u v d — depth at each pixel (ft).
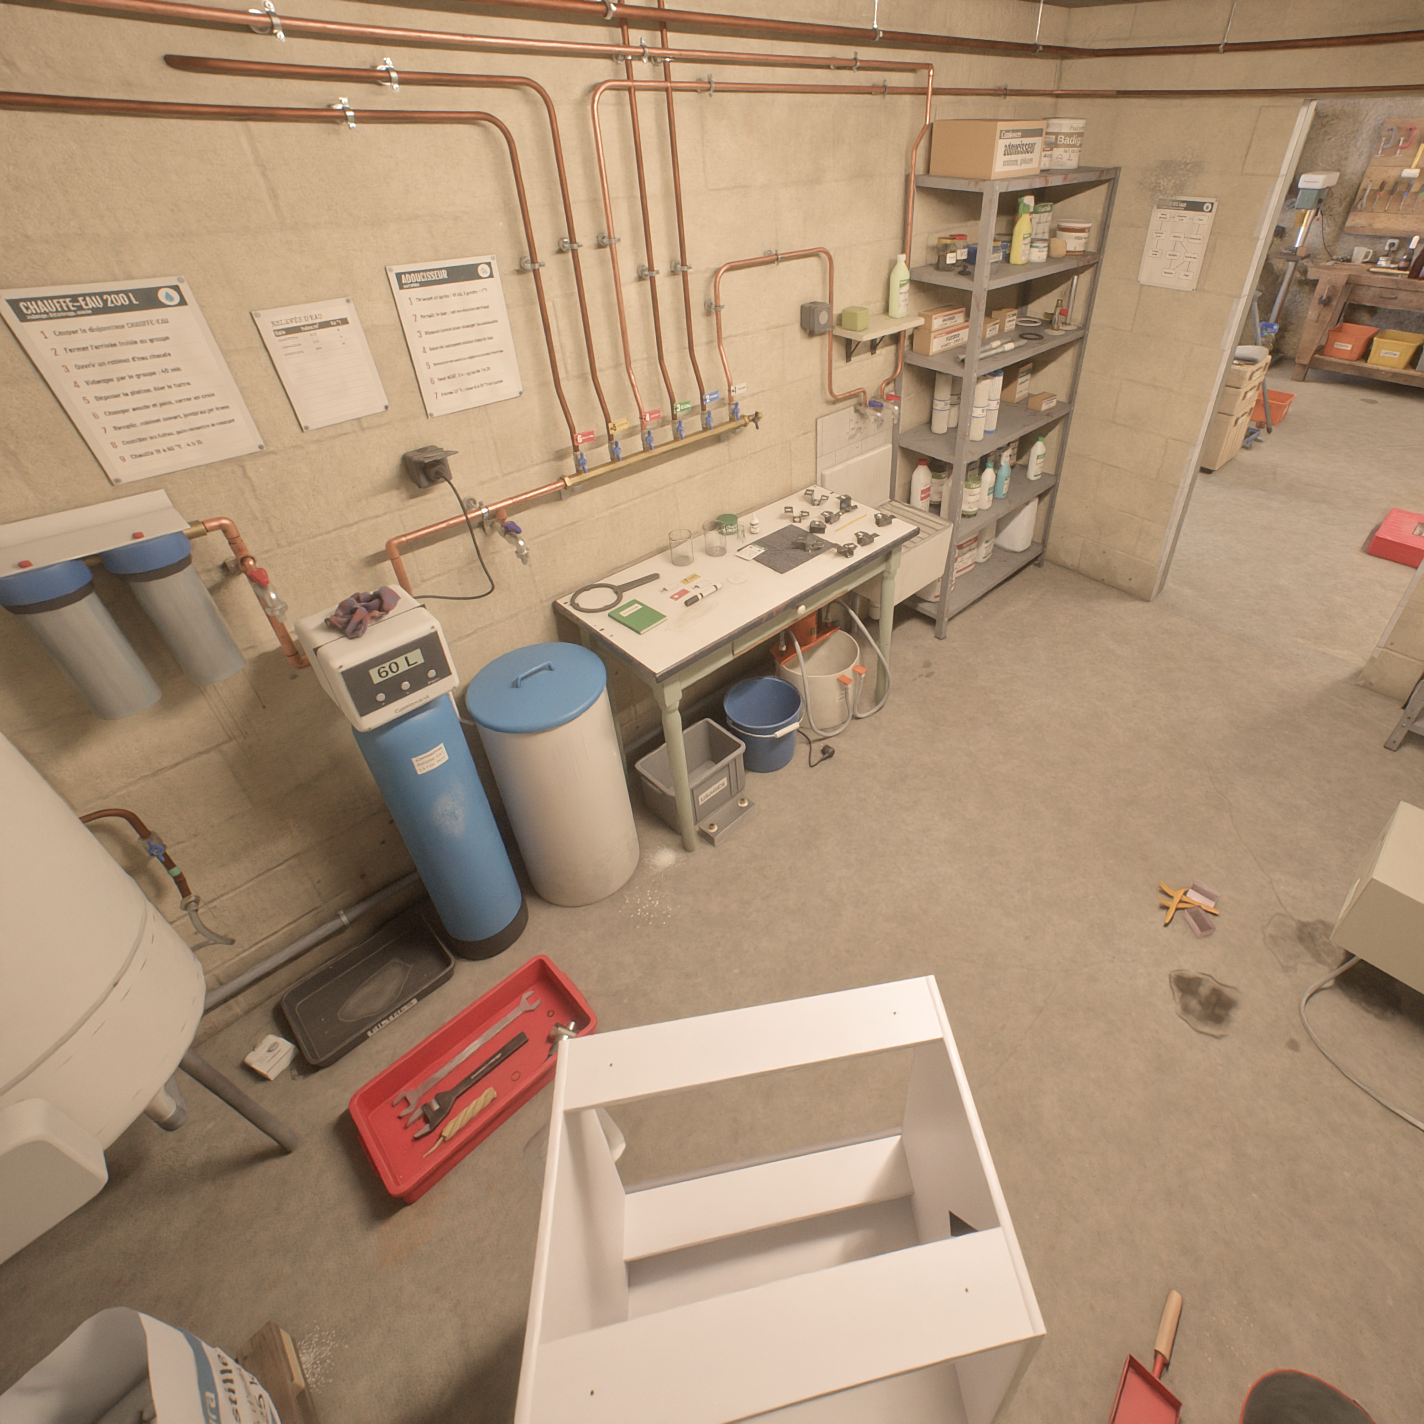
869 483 10.078
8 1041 3.779
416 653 5.117
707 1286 4.821
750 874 7.782
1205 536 13.884
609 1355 2.897
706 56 5.864
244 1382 4.155
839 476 9.544
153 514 4.669
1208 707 9.995
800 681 9.169
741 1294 3.033
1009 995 6.766
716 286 6.970
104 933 4.189
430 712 5.556
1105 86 9.488
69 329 4.168
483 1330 4.950
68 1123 3.995
